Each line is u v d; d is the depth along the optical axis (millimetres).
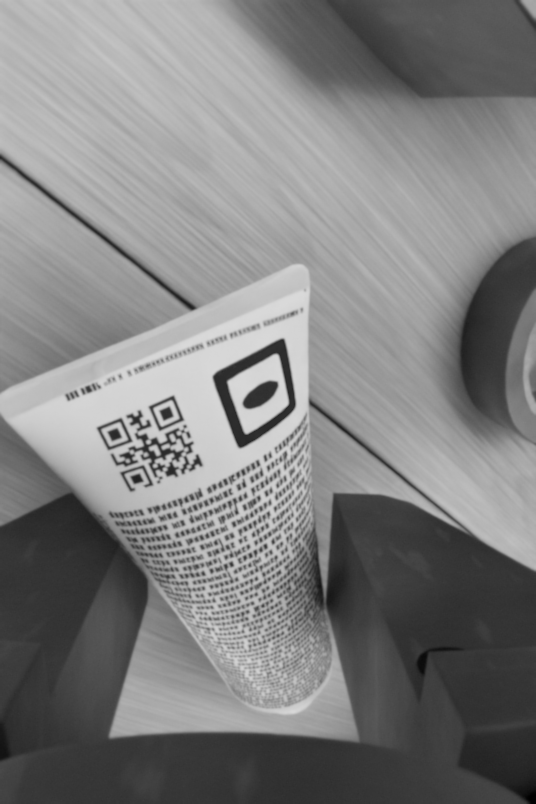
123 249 120
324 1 116
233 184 123
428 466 174
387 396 159
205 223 124
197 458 90
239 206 126
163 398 85
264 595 110
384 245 143
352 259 141
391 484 170
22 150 105
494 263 159
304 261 136
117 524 94
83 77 104
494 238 156
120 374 83
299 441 100
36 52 99
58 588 84
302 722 193
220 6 109
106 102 108
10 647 57
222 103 116
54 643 70
